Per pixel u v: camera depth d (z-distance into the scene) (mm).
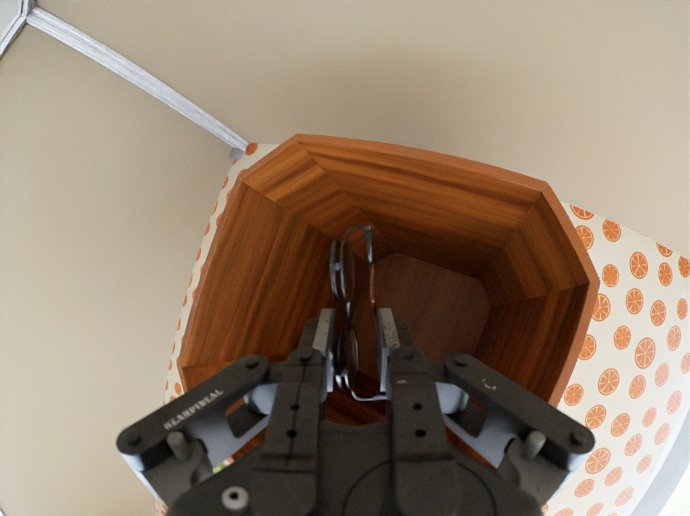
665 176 183
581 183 330
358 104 409
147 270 627
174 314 741
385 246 483
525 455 52
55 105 287
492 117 309
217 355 276
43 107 264
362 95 380
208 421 68
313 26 255
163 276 677
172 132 566
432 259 458
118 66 354
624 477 245
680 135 118
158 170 572
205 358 262
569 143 269
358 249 458
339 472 52
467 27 188
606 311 352
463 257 364
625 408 293
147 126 502
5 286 282
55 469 363
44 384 378
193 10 237
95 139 402
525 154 349
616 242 357
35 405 345
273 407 65
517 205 172
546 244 164
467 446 227
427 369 93
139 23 253
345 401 380
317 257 380
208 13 244
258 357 95
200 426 66
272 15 244
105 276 521
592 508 258
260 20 256
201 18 255
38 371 365
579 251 127
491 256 306
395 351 97
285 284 340
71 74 285
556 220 137
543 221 155
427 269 496
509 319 291
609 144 220
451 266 448
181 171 631
